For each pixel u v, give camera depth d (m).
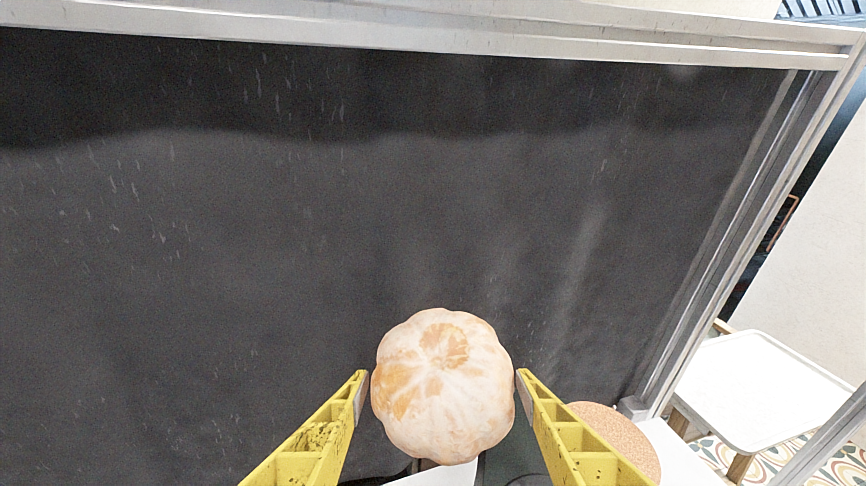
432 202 0.381
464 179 0.383
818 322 1.668
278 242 0.342
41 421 0.346
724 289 0.566
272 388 0.421
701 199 0.507
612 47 0.301
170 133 0.269
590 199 0.438
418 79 0.312
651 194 0.489
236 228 0.319
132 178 0.279
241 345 0.376
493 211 0.408
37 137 0.256
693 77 0.417
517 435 0.367
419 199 0.370
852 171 1.513
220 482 0.476
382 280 0.406
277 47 0.272
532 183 0.413
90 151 0.265
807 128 0.437
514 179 0.397
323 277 0.385
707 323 0.598
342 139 0.322
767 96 0.455
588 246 0.483
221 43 0.256
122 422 0.390
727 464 1.503
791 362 0.962
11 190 0.265
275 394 0.427
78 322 0.326
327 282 0.390
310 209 0.343
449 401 0.135
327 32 0.231
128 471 0.418
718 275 0.549
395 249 0.388
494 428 0.139
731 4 0.909
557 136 0.394
